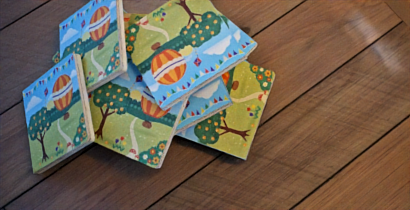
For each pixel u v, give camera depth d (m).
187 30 0.957
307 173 1.053
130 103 0.968
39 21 1.152
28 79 1.106
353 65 1.134
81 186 1.035
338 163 1.061
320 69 1.129
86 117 0.951
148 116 0.956
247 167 1.054
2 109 1.083
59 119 0.992
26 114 1.065
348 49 1.146
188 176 1.046
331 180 1.049
